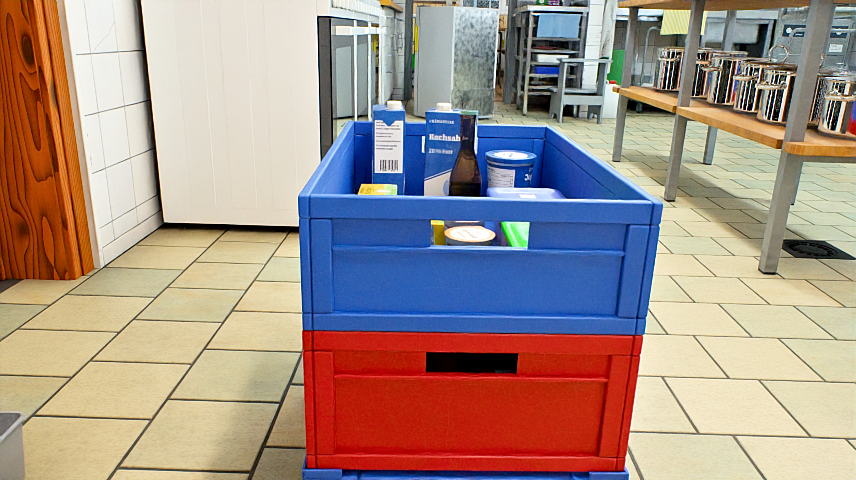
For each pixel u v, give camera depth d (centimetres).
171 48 205.1
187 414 119.4
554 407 79.4
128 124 202.4
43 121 165.4
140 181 211.9
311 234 71.0
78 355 139.2
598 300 75.1
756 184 321.6
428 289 74.2
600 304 75.3
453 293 74.4
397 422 79.6
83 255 181.6
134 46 204.8
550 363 77.5
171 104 210.5
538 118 546.0
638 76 607.3
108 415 118.4
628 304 74.5
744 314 169.6
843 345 153.8
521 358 77.2
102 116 186.4
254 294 173.3
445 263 73.2
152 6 201.3
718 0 259.1
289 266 194.2
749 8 319.7
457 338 75.3
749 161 381.3
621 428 79.7
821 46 177.7
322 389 77.0
